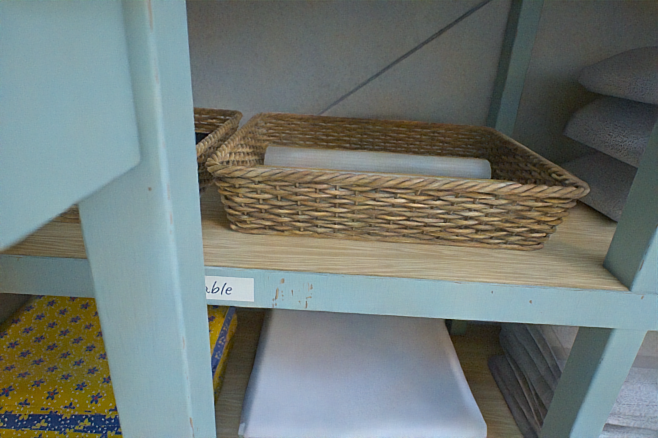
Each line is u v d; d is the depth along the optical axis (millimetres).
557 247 435
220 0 661
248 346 791
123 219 196
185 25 199
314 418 545
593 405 420
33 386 515
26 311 655
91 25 140
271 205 397
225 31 679
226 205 413
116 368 234
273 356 648
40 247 369
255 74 705
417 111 727
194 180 226
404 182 374
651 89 446
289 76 706
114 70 156
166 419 249
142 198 192
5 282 366
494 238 431
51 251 364
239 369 736
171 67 185
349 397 584
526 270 385
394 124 639
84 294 370
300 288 365
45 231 397
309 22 672
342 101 722
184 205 213
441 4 660
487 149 627
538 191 376
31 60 113
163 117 180
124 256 205
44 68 118
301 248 398
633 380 543
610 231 483
